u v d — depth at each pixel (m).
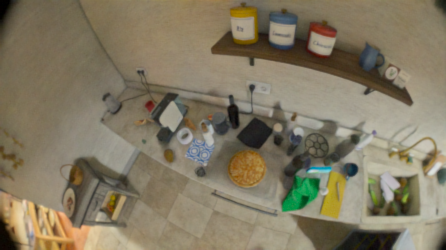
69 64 0.749
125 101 1.387
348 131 0.773
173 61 0.935
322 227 1.115
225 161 0.870
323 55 0.401
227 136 0.974
